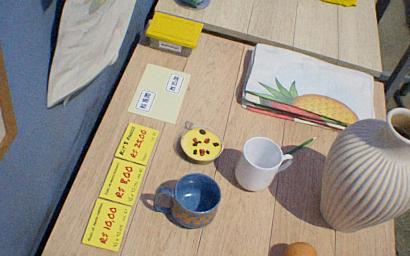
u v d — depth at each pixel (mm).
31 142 740
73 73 773
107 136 1049
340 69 1270
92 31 723
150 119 1102
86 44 738
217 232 944
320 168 1095
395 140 792
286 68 1229
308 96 1177
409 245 1890
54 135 852
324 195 951
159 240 912
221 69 1252
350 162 838
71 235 886
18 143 685
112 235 891
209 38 1326
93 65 826
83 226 902
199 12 1397
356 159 832
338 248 966
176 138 1079
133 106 1116
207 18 1384
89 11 676
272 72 1210
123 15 855
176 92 1167
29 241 858
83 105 999
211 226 951
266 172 945
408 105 2451
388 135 803
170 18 1258
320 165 1101
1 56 527
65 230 890
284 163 1086
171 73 1207
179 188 939
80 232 893
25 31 604
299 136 1148
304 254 869
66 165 988
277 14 1460
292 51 1283
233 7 1443
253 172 952
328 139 1158
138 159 1013
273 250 939
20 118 668
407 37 2867
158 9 1373
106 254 874
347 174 842
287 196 1029
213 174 1033
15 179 710
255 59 1236
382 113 1254
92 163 997
